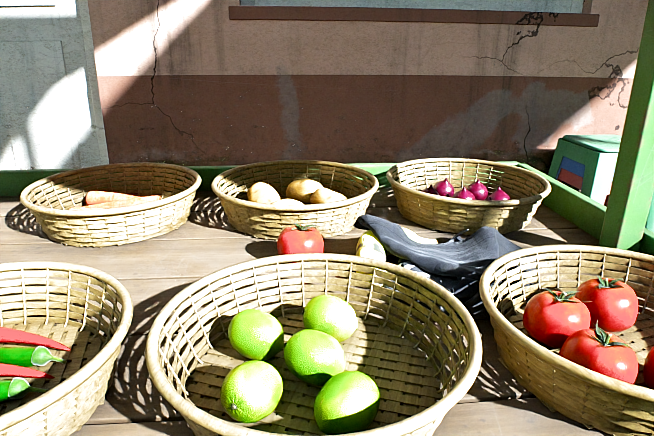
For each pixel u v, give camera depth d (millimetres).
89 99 1950
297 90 1938
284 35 1865
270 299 508
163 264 629
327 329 447
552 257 542
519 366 404
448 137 2065
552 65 2004
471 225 716
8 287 486
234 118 1953
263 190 783
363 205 728
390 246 593
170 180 862
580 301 456
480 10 1896
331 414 336
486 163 904
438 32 1915
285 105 1954
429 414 298
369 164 941
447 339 424
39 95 1916
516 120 2068
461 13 1892
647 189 597
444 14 1887
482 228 654
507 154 2117
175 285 577
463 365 441
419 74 1966
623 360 373
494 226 720
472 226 716
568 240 715
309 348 393
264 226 693
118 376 421
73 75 1912
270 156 2021
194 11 1805
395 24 1890
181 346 420
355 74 1942
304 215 674
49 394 309
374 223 618
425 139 2059
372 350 456
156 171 870
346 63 1924
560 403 377
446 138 2066
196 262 636
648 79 556
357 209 722
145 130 1935
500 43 1953
